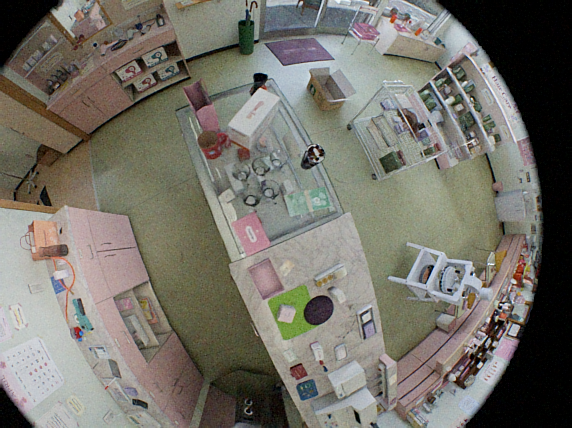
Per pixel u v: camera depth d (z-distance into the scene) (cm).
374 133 156.3
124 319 134.3
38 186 178.2
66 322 83.9
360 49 187.5
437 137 156.5
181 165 178.7
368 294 83.5
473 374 71.3
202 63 184.1
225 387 135.5
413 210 177.8
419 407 93.3
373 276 175.0
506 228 164.5
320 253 84.2
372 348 82.2
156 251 175.6
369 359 81.9
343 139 180.3
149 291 164.4
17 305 50.1
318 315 78.6
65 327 81.2
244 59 184.3
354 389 69.5
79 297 84.8
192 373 149.5
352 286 83.7
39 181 178.5
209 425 92.4
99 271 103.9
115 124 180.9
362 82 184.2
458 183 180.0
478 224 177.8
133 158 179.1
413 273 145.4
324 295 83.5
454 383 86.5
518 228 126.1
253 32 149.5
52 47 55.1
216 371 170.9
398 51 170.4
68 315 84.1
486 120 76.9
